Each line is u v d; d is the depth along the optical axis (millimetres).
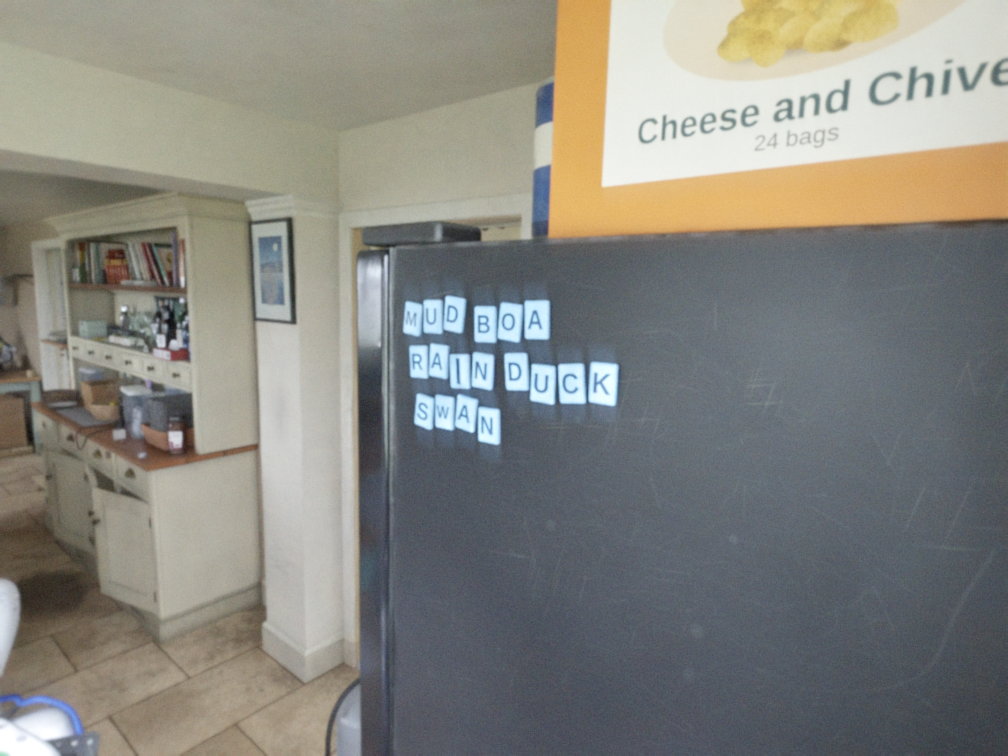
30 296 5632
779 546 427
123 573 2853
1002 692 352
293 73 1700
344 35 1433
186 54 1579
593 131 509
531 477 569
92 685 2451
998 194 332
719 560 457
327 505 2511
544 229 794
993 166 333
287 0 1264
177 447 2760
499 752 635
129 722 2252
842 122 381
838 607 405
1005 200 331
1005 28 324
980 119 335
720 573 457
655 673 503
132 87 1766
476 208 1894
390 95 1870
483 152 1874
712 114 438
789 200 407
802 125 398
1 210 4582
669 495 478
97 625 2881
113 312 4134
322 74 1701
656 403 478
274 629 2657
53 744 402
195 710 2327
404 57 1560
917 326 361
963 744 367
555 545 558
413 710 725
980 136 335
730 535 449
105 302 4088
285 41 1478
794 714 431
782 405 416
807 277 398
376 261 687
